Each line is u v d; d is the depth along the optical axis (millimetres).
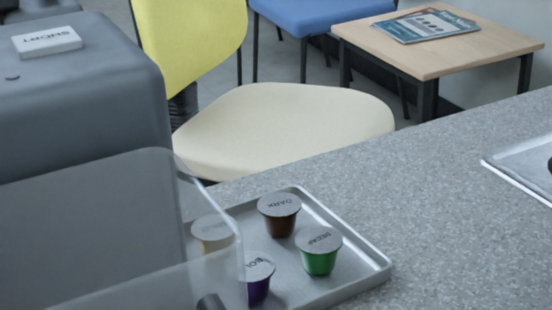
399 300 559
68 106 320
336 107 1799
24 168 322
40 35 360
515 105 845
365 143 781
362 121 1742
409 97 2965
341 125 1720
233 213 661
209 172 1623
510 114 826
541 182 693
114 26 386
